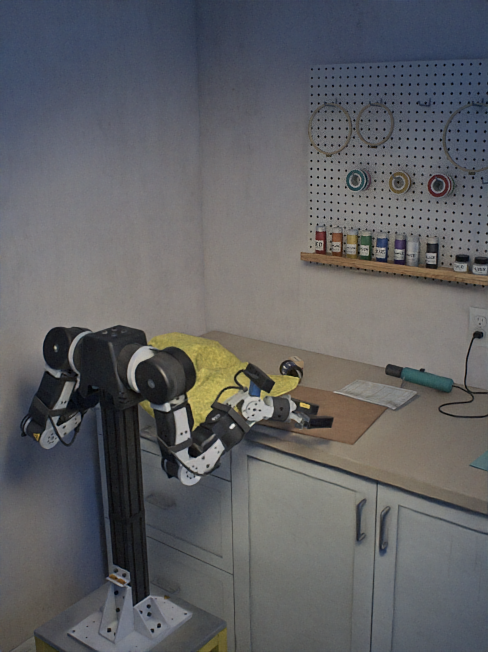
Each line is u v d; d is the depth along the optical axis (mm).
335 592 2010
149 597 1902
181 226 2700
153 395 1610
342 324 2522
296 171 2489
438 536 1774
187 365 1615
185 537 2331
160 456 2306
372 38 2221
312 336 2608
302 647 2135
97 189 2368
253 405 1759
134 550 1838
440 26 2092
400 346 2409
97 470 2567
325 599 2038
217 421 1718
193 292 2810
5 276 2153
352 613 1983
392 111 2198
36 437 1834
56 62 2169
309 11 2323
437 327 2315
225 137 2632
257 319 2738
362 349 2498
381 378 2348
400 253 2228
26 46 2083
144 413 2300
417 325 2355
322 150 2369
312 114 2317
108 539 2569
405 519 1819
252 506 2122
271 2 2396
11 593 2355
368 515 1875
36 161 2172
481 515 1684
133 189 2488
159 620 1903
